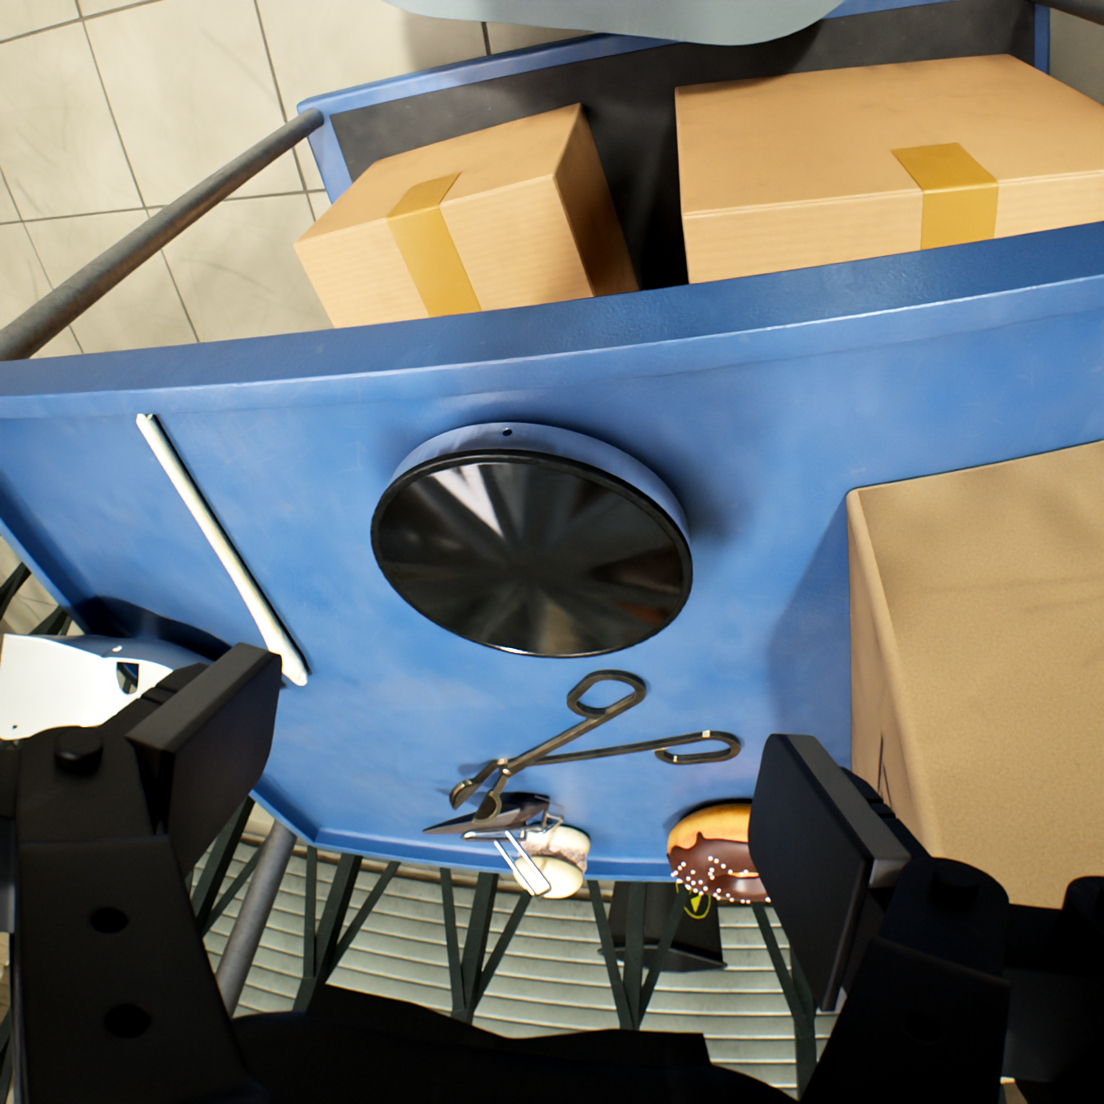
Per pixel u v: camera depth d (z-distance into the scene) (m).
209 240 1.025
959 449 0.224
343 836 0.470
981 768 0.139
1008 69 0.578
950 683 0.162
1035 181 0.379
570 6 0.527
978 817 0.129
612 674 0.300
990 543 0.197
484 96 0.710
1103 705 0.141
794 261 0.420
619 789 0.369
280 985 1.877
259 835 2.439
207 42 0.884
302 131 0.697
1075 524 0.191
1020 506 0.205
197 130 0.944
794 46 0.653
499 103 0.711
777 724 0.316
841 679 0.292
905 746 0.153
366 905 0.609
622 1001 0.492
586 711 0.319
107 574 0.331
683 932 1.527
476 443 0.223
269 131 0.932
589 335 0.211
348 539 0.280
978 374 0.210
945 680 0.163
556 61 0.689
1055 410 0.213
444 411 0.240
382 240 0.563
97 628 0.343
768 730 0.319
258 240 1.013
